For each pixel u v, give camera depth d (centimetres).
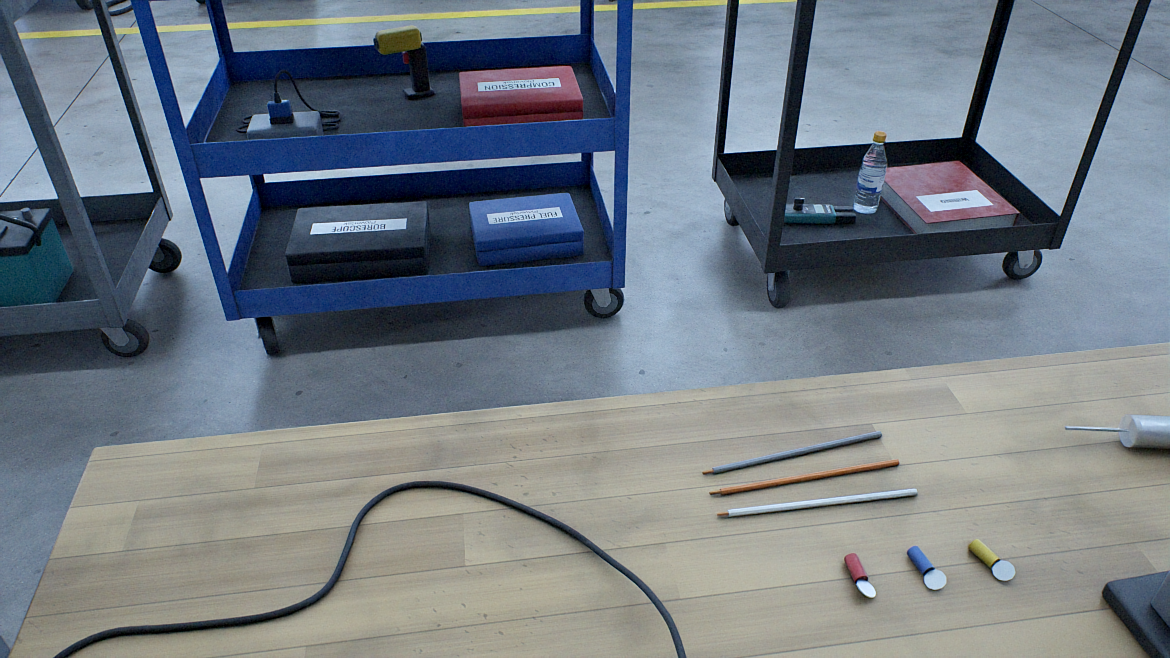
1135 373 65.6
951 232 217.0
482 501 55.9
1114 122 314.8
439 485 56.6
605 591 50.5
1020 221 234.4
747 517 54.8
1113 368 66.0
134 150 298.8
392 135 181.0
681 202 269.9
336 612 49.4
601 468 58.1
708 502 55.8
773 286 222.8
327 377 205.3
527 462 58.5
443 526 54.3
